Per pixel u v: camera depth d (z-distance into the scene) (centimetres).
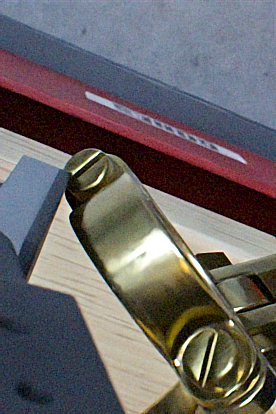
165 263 12.2
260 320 14.4
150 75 118.9
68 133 104.0
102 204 12.8
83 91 95.2
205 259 15.2
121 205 12.6
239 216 108.6
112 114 87.4
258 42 120.2
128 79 104.7
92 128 104.2
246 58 120.4
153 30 118.0
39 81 88.0
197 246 30.2
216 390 12.1
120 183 13.0
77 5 116.0
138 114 95.2
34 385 6.5
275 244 33.3
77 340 7.4
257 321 14.3
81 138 104.3
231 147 103.6
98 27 116.9
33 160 13.8
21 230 11.0
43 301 7.8
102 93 100.8
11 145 30.5
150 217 12.4
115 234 12.4
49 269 29.6
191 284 12.2
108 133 104.6
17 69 89.6
